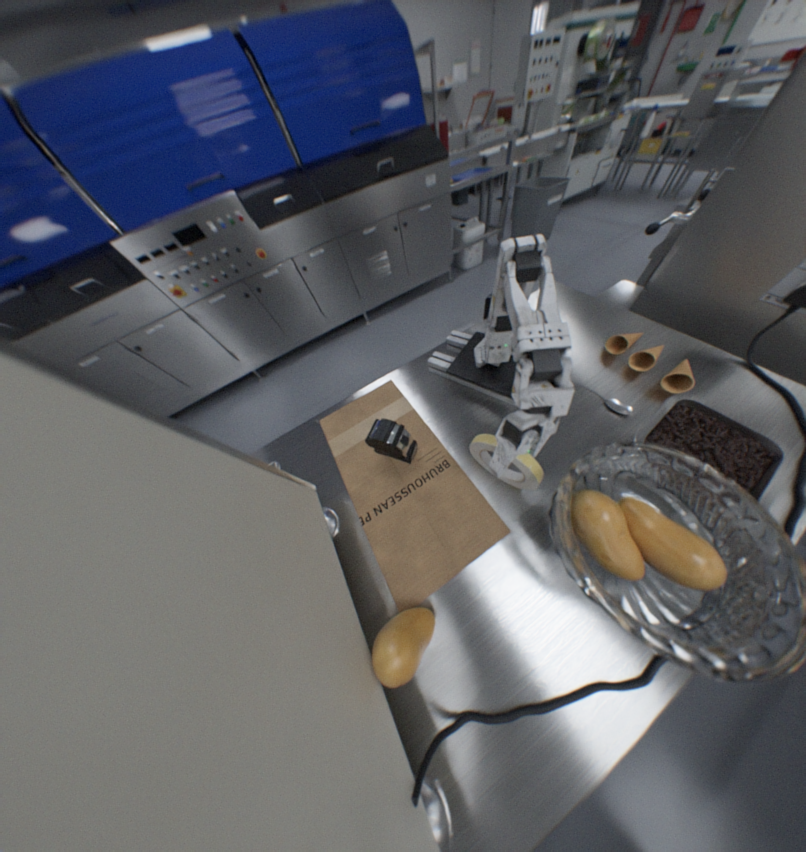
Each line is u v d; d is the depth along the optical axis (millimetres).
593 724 227
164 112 1066
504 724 239
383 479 430
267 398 1904
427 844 165
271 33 1130
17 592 76
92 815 64
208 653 119
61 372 126
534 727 234
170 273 1259
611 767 209
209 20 2018
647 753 634
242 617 149
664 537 214
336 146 1433
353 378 1845
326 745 146
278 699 137
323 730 151
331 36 1193
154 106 1048
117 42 1859
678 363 458
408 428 484
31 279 1111
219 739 102
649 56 3551
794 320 403
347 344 2126
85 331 1219
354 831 127
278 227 1383
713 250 447
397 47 1311
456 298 2238
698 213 439
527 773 217
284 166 1374
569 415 438
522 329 229
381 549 363
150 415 168
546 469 390
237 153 1251
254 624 153
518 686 254
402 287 2166
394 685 223
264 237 1380
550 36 1867
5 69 1672
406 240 1858
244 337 1713
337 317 2030
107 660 86
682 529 215
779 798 541
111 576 102
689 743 628
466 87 3382
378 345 2031
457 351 585
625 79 3703
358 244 1693
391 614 316
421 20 2689
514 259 260
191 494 167
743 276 431
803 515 286
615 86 2312
